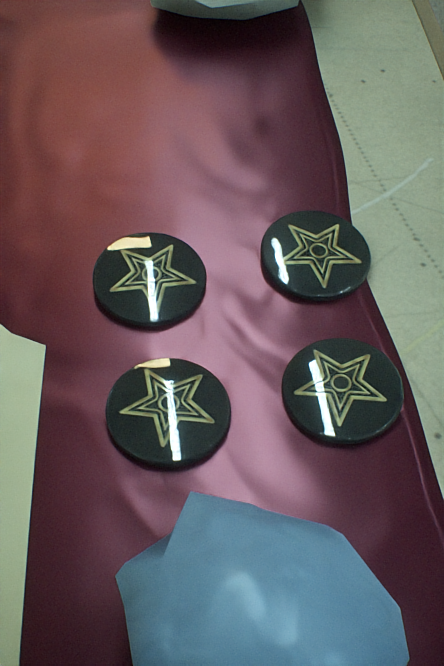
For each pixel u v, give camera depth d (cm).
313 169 53.0
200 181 52.3
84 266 48.7
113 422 42.8
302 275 47.7
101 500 41.3
